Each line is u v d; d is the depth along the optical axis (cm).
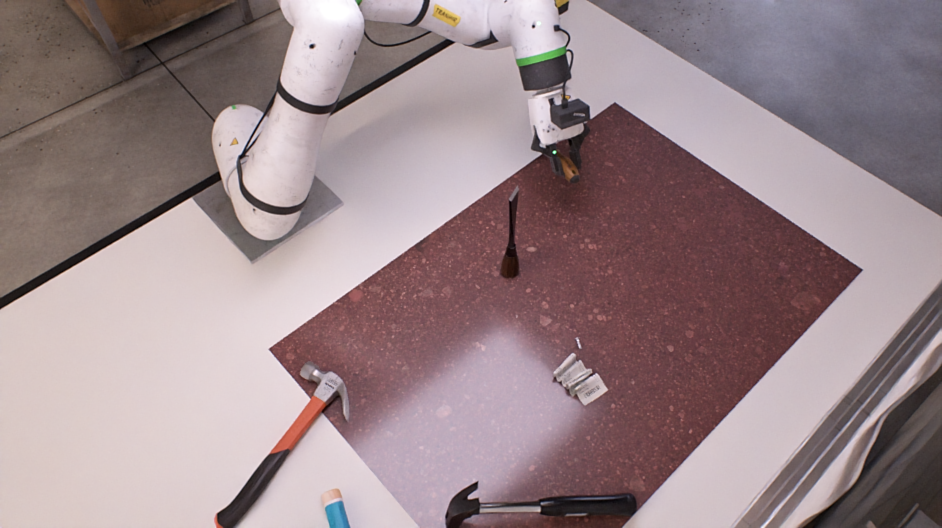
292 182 131.1
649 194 168.8
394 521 126.1
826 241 161.4
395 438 134.6
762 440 134.9
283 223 138.1
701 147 177.7
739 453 133.4
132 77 308.0
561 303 151.6
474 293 152.9
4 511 126.8
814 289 153.9
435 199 167.9
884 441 217.3
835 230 163.2
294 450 133.4
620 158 175.3
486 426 136.0
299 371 142.4
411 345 145.8
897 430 219.3
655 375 142.2
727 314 150.3
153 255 158.4
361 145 177.6
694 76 192.6
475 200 167.8
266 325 148.5
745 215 165.3
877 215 165.7
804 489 66.4
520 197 168.1
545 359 144.1
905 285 154.8
